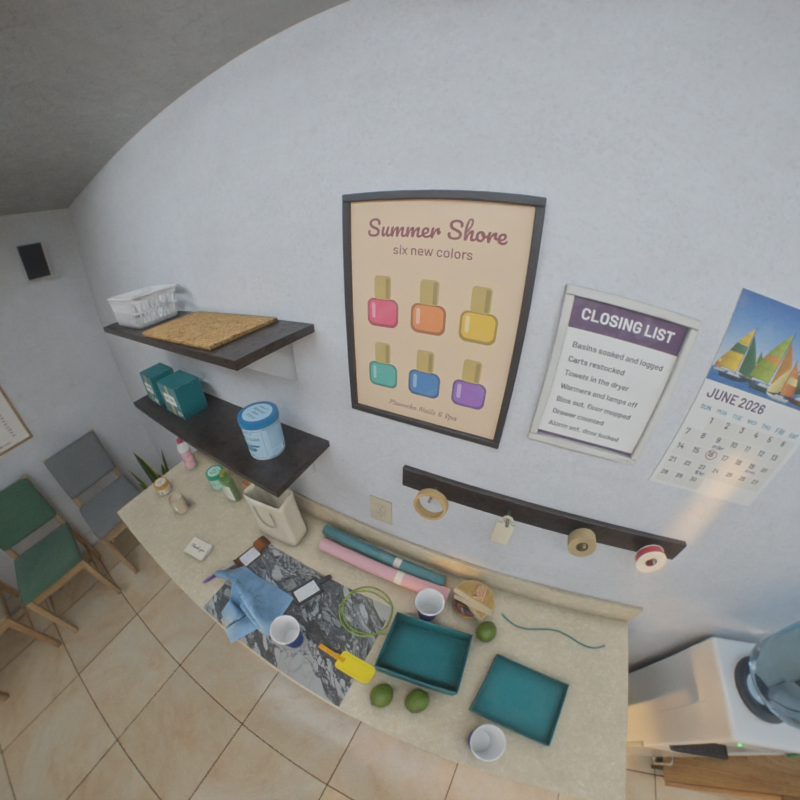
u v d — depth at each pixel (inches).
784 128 6.26
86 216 36.83
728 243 10.66
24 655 31.69
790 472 13.70
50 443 49.18
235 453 31.35
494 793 29.20
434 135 14.73
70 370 51.99
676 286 13.48
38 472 46.41
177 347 22.45
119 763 24.20
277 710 40.56
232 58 14.48
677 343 14.84
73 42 7.57
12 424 39.46
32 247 34.08
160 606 53.67
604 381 18.42
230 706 39.14
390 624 31.86
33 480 45.17
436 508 32.81
